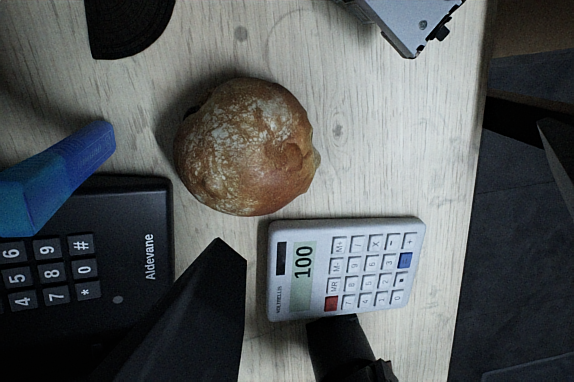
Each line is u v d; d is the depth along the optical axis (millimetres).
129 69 239
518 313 1530
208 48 241
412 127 287
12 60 226
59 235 238
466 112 289
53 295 249
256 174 216
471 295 1438
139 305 287
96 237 249
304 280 311
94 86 240
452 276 362
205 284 73
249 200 229
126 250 263
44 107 240
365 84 267
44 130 246
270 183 223
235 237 304
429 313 379
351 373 307
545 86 1105
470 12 257
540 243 1379
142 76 242
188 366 66
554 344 1665
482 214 1275
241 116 210
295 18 241
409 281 339
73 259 247
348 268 313
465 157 306
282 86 240
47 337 264
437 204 322
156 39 233
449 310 382
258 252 314
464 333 1528
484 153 1172
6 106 236
